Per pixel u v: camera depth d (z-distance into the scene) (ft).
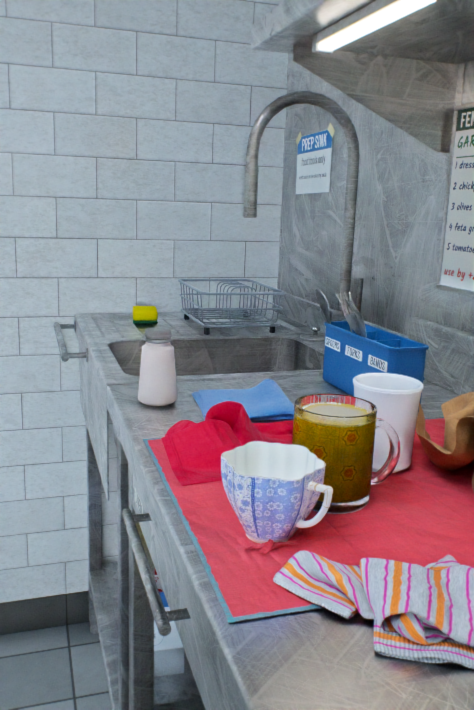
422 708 1.269
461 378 3.427
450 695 1.306
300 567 1.657
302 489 1.759
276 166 5.852
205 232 5.793
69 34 5.127
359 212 4.531
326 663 1.385
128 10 5.214
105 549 6.176
